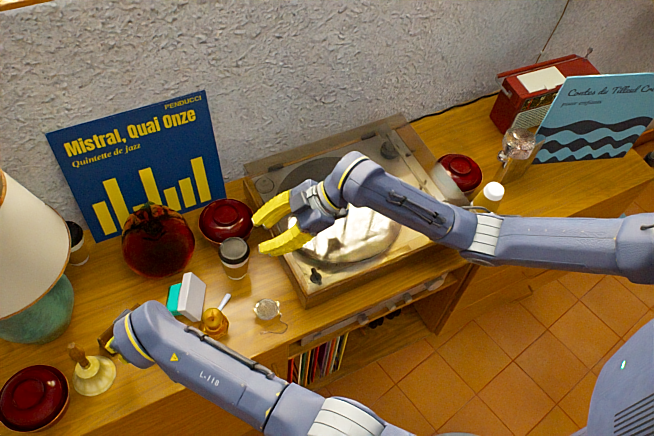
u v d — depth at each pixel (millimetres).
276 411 811
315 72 1299
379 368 2020
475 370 2048
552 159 1558
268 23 1128
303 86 1317
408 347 2073
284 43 1188
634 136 1531
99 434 1139
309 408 813
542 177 1542
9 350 1163
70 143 1115
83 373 1095
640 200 2552
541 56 1708
